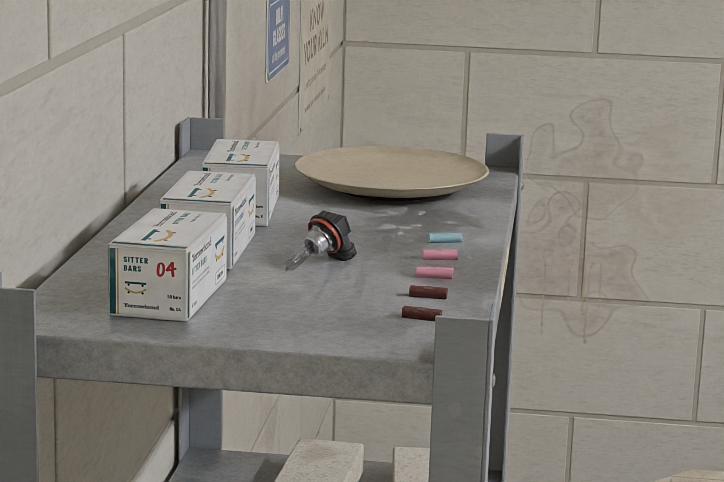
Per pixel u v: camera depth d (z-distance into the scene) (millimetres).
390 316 1113
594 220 2744
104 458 1393
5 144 1097
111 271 1088
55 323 1078
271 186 1350
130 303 1091
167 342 1048
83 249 1251
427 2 2690
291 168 1538
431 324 1099
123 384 1441
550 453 2852
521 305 2795
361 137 2757
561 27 2674
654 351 2786
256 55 1971
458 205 1419
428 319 1107
